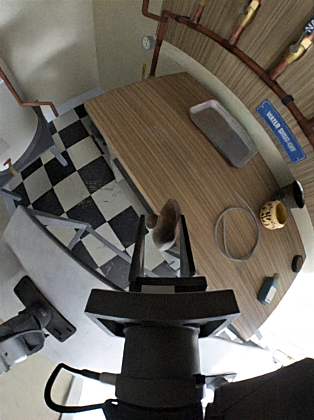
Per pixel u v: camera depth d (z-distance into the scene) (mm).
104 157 1110
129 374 53
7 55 315
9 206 829
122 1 257
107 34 502
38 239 287
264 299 272
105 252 999
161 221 139
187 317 72
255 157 367
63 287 280
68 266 291
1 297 230
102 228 1024
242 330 277
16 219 281
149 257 1047
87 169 1072
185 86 371
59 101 972
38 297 253
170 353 62
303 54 95
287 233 349
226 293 83
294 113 193
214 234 302
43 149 735
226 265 298
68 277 287
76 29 457
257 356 319
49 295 268
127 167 297
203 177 322
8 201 839
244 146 362
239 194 333
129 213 1074
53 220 457
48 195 985
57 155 881
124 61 609
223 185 328
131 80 696
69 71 767
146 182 297
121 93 327
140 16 299
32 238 284
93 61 809
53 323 247
